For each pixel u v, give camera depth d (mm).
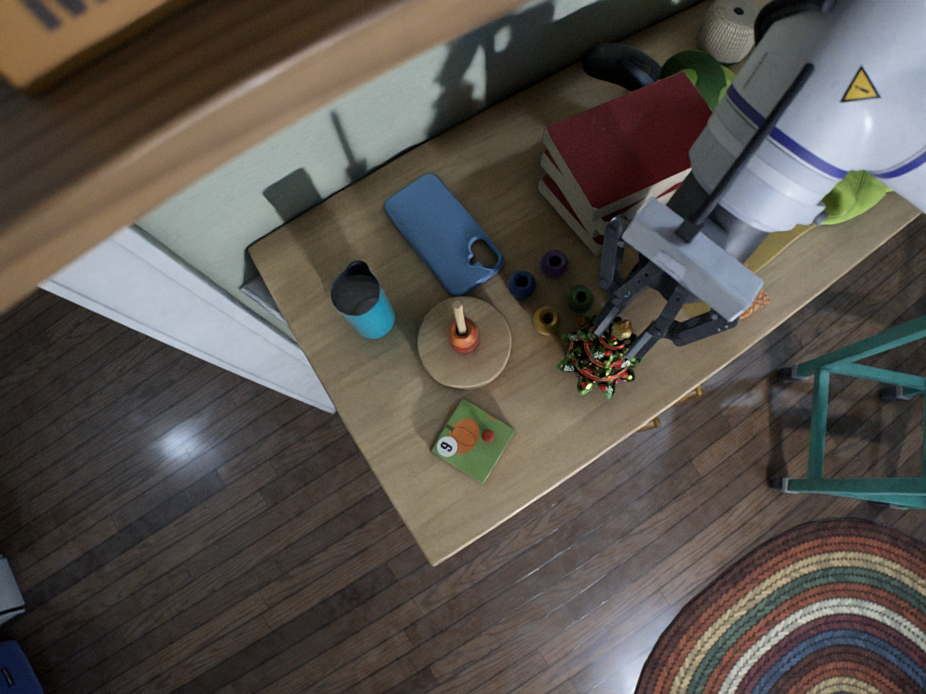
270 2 140
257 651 1354
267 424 1498
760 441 1492
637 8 690
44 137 130
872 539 1420
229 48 136
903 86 278
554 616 1385
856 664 1340
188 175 149
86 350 1544
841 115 297
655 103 580
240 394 1517
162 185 146
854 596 1383
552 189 647
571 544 1429
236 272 695
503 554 1422
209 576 1398
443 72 596
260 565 1408
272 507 1445
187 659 1344
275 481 1462
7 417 1493
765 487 1462
